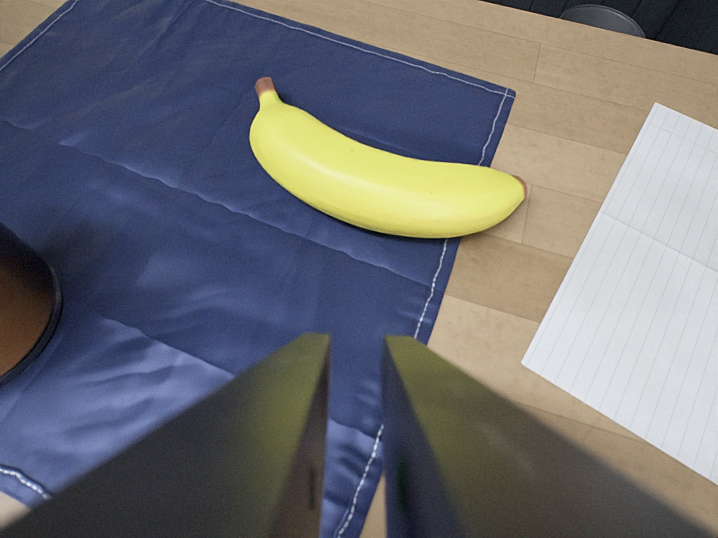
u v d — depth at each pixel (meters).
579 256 0.249
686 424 0.210
